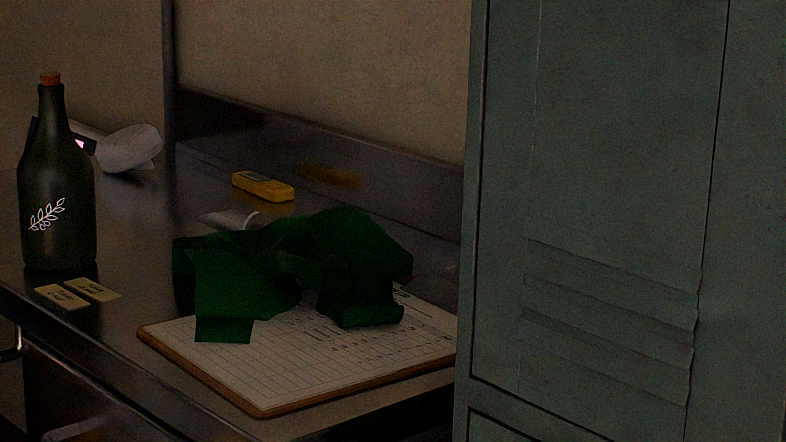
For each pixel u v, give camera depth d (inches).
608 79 32.92
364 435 42.33
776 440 31.00
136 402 45.82
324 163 66.04
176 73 76.93
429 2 59.25
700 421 32.65
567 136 34.32
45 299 51.29
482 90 36.47
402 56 61.33
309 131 66.52
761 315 30.68
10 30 92.93
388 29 61.74
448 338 47.95
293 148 67.85
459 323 38.95
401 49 61.29
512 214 36.40
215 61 73.52
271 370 44.73
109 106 83.86
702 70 30.71
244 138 71.16
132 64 80.66
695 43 30.72
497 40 35.63
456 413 39.80
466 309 38.59
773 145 29.60
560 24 33.81
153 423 44.91
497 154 36.43
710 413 32.36
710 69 30.54
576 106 33.90
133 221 61.48
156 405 44.70
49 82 52.88
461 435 39.81
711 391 32.21
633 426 34.40
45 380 51.02
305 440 40.58
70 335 48.91
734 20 29.79
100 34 83.05
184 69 76.17
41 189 53.01
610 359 34.51
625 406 34.49
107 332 48.18
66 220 53.58
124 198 65.14
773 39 29.11
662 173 32.16
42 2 88.37
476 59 36.38
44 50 89.44
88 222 54.41
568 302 35.35
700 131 31.07
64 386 49.77
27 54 91.55
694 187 31.50
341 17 64.26
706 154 31.06
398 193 62.02
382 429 42.84
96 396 47.80
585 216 34.35
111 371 46.85
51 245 53.74
